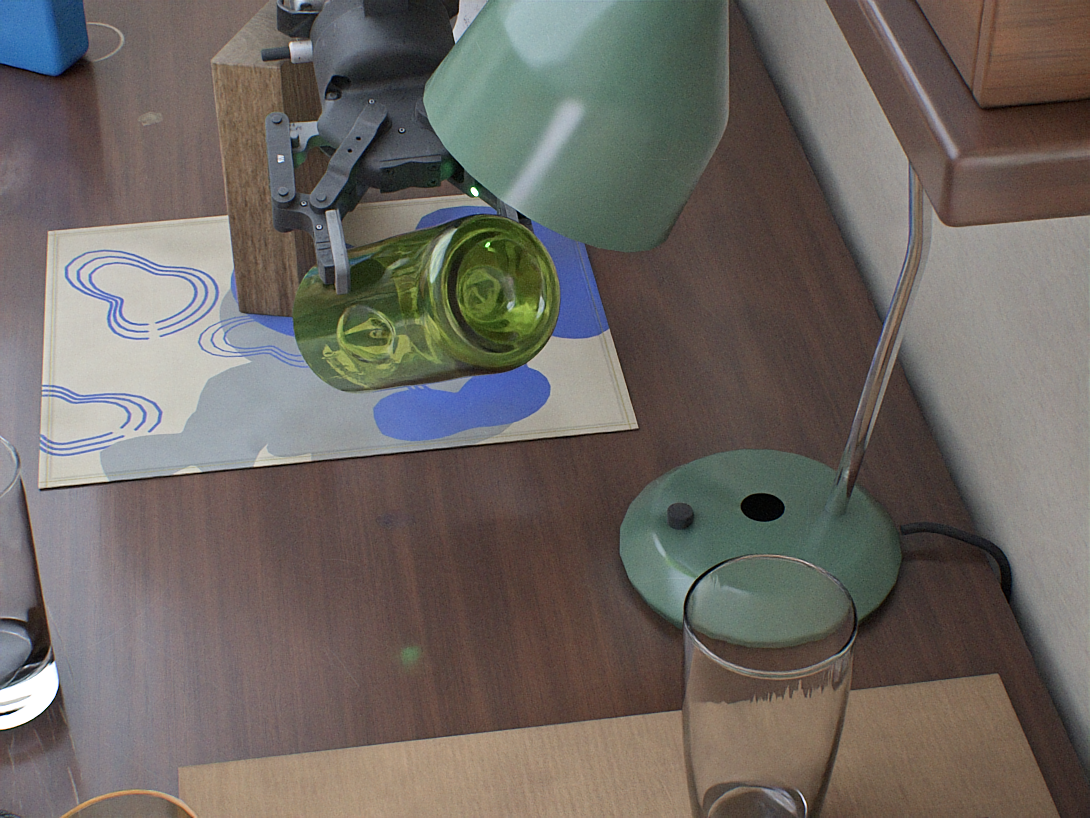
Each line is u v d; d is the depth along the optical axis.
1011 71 0.538
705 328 1.396
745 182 1.526
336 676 1.163
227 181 1.348
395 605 1.204
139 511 1.265
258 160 1.335
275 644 1.181
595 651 1.176
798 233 1.478
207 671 1.166
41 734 1.132
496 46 0.997
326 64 1.144
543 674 1.163
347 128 1.130
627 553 1.218
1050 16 0.530
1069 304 1.112
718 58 1.005
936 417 1.359
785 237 1.474
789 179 1.529
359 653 1.176
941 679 1.158
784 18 1.643
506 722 1.137
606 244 1.017
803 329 1.395
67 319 1.405
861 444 1.184
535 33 0.985
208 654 1.176
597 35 0.978
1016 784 1.095
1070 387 1.122
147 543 1.244
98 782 1.106
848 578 1.184
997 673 1.155
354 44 1.133
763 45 1.719
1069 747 1.121
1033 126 0.538
